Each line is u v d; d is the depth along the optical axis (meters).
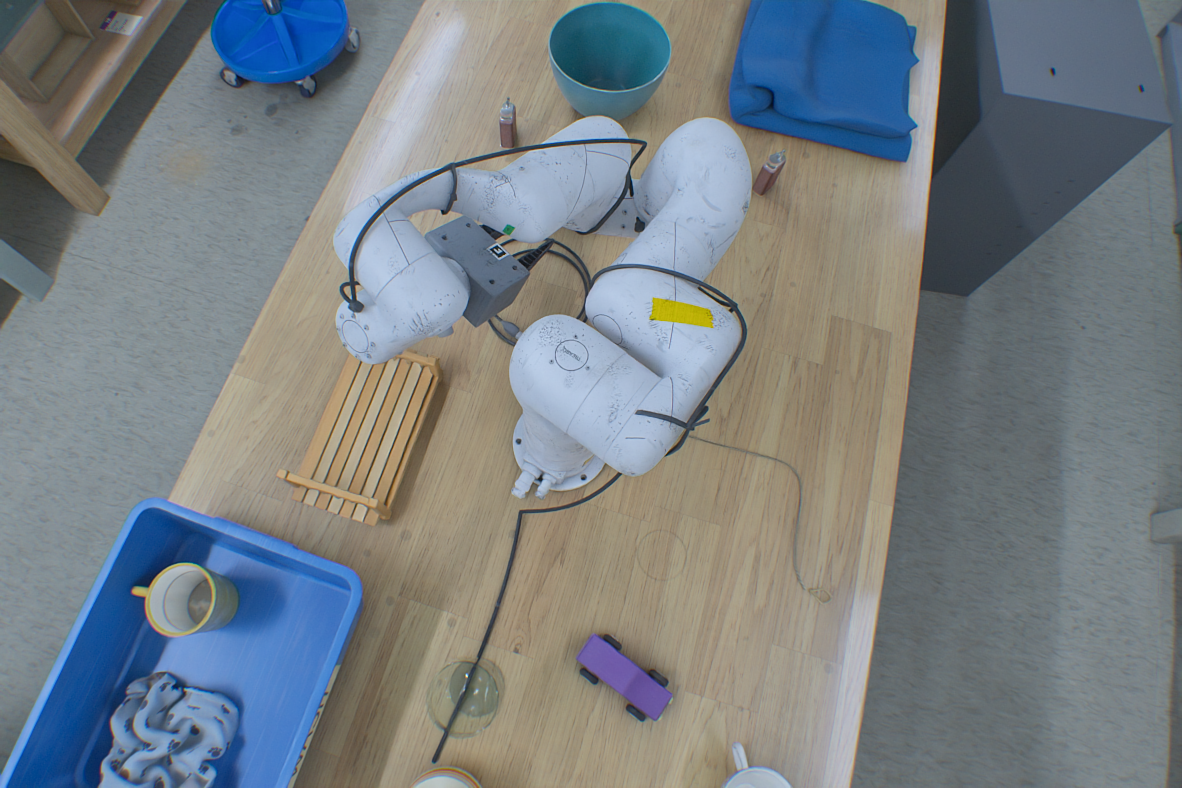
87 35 1.938
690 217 0.741
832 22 1.195
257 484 0.897
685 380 0.644
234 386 0.946
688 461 0.929
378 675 0.819
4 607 1.606
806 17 1.161
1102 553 1.748
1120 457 1.848
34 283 1.862
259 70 2.045
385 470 0.881
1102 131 1.355
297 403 0.940
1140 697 1.615
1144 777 1.546
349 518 0.886
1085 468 1.833
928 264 1.892
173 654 0.812
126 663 0.803
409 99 1.138
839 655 0.844
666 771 0.790
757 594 0.868
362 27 2.321
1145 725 1.591
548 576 0.869
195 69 2.234
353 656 0.825
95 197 1.984
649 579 0.871
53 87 1.876
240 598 0.840
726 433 0.946
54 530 1.680
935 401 1.892
